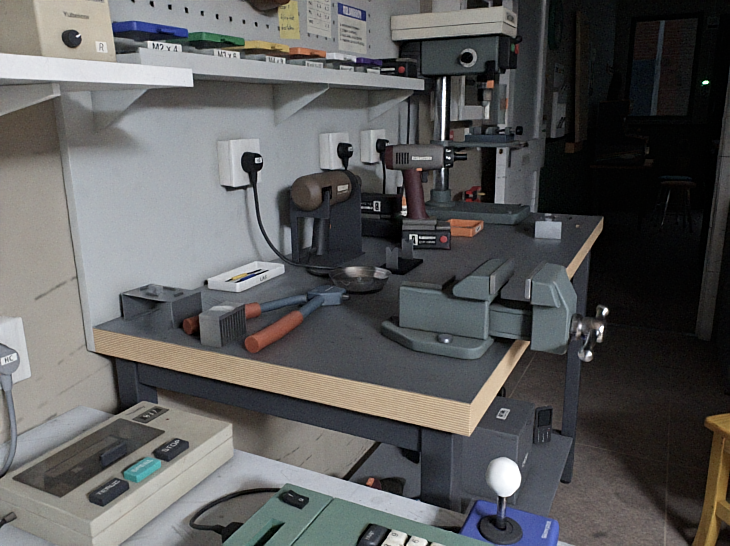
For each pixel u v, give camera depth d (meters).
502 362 0.766
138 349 0.864
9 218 0.794
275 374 0.761
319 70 1.105
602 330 0.731
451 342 0.775
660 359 2.912
